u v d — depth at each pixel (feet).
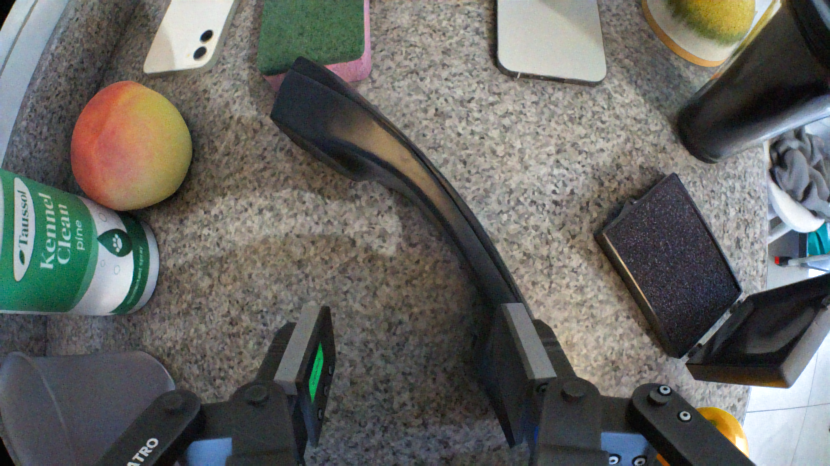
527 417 0.295
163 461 0.186
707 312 0.677
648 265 0.696
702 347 0.648
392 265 0.746
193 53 0.796
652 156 0.764
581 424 0.230
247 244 0.759
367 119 0.566
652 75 0.792
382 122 0.569
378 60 0.808
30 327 0.674
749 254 0.727
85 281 0.521
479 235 0.575
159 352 0.730
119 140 0.560
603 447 0.244
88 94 0.801
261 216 0.766
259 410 0.238
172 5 0.836
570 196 0.756
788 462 3.176
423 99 0.792
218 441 0.227
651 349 0.708
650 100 0.783
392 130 0.573
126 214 0.692
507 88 0.791
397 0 0.832
